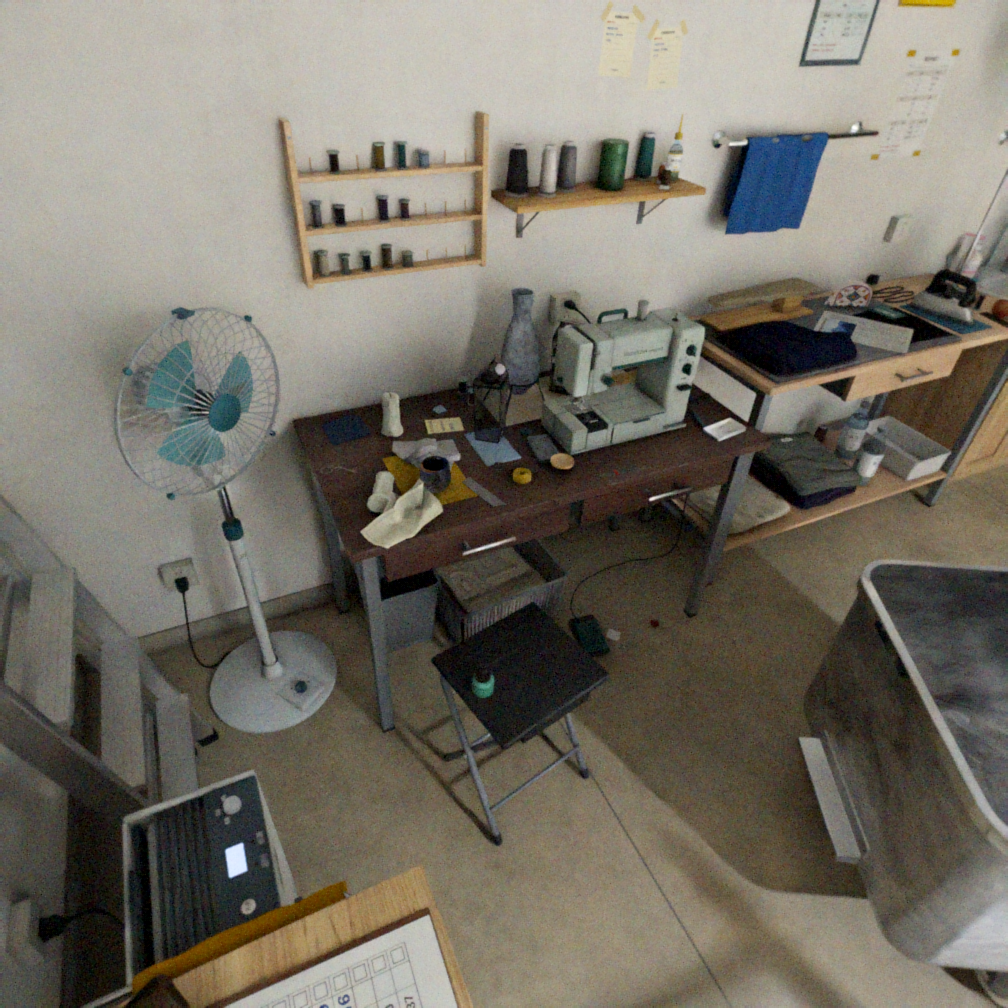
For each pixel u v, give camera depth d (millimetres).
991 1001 1493
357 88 1489
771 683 2135
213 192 1485
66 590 1350
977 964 1319
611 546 2618
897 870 1334
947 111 2272
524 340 1798
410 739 1935
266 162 1496
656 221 2025
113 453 1725
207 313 1626
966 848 1149
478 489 1639
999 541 2727
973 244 2387
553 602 2260
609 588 2439
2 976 1175
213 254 1557
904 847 1315
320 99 1471
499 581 2275
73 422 1640
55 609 1308
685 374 1789
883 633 1403
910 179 2381
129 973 1037
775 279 2380
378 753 1897
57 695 1159
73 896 1544
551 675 1564
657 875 1668
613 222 1963
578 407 1800
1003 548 2693
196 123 1401
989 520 2832
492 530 1649
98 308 1520
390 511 1519
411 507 1559
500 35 1551
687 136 1906
